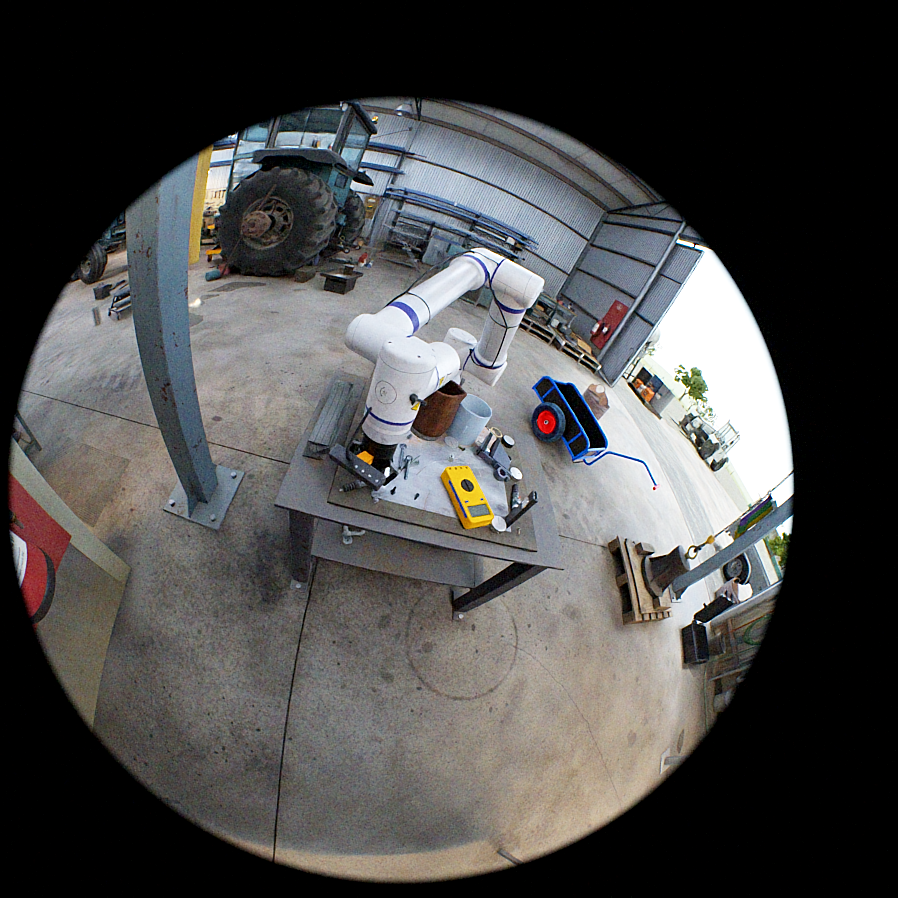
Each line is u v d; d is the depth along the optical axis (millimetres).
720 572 2736
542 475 1012
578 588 1538
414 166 4435
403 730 868
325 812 552
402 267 5391
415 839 525
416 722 901
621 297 4474
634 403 5601
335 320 2573
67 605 416
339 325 2520
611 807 599
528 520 839
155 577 882
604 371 5427
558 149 2626
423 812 626
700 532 3083
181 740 545
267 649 918
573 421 2086
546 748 888
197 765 506
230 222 2212
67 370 1175
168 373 605
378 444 582
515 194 4675
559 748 890
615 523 2081
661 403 6099
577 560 1673
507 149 3466
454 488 763
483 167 4172
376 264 4947
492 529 762
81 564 512
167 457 1207
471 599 1131
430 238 6046
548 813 626
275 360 1918
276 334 2147
